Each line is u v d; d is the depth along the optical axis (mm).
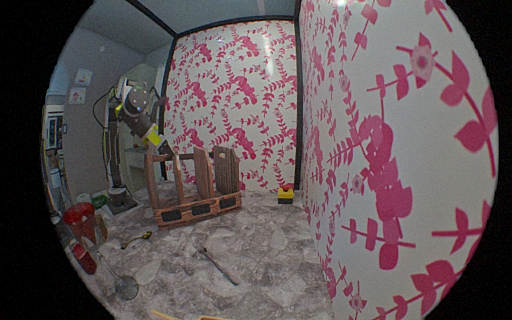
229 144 743
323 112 357
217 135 742
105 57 671
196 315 96
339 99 249
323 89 346
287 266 264
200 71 708
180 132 755
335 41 222
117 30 549
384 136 125
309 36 431
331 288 166
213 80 710
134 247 201
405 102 86
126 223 277
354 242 155
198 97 725
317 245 317
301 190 654
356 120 190
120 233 217
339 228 215
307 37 465
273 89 698
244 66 692
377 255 97
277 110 709
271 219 487
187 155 603
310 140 515
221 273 227
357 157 187
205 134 746
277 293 183
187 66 708
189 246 295
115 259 117
